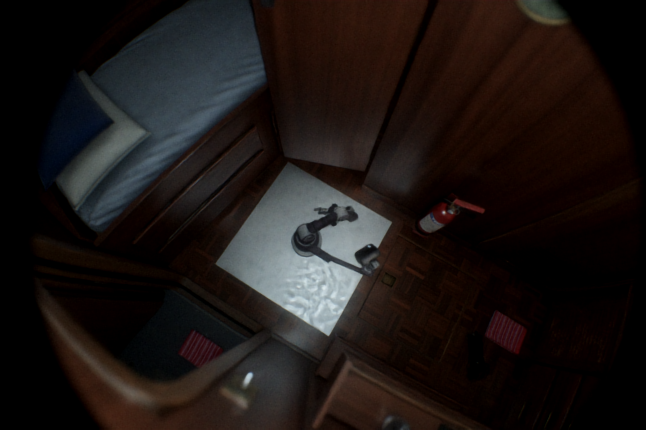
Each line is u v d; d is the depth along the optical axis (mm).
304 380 955
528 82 619
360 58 809
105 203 907
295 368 1040
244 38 1139
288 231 1534
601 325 1077
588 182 755
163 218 1123
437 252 1588
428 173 1183
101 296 910
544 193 907
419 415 767
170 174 1003
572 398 1010
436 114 878
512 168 896
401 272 1541
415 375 1404
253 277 1455
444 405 753
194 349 1516
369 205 1631
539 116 679
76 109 754
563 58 518
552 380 1188
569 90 571
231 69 1090
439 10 585
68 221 858
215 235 1514
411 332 1461
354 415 756
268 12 696
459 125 866
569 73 537
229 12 1174
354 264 1515
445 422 766
